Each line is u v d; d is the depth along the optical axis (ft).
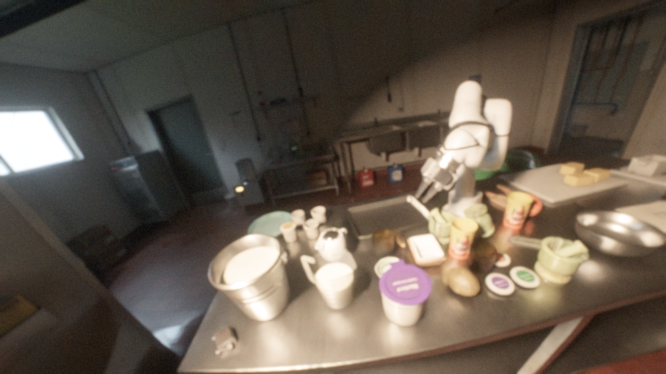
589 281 1.437
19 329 1.905
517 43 8.840
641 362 2.414
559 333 1.720
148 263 7.792
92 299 2.815
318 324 1.710
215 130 10.532
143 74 9.025
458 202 2.673
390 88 9.902
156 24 6.867
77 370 2.406
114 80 9.033
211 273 1.655
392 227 2.817
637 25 8.510
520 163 4.195
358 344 1.485
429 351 1.346
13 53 5.711
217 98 9.808
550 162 9.418
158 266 7.486
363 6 8.228
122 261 8.262
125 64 8.752
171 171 11.442
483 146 1.696
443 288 1.776
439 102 10.212
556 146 9.941
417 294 1.406
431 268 2.027
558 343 1.734
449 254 2.138
